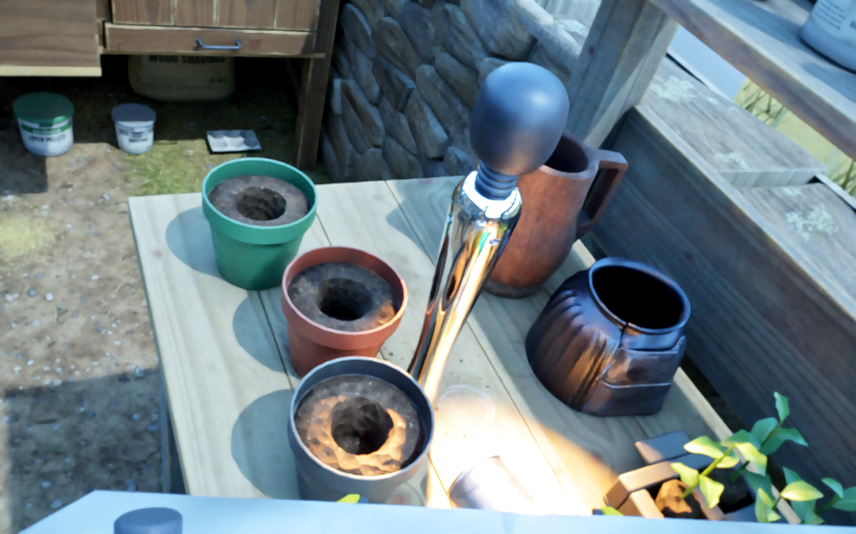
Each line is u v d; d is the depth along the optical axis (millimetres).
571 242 775
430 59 1626
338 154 2191
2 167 2001
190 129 2344
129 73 2358
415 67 1700
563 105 434
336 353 602
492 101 431
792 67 519
